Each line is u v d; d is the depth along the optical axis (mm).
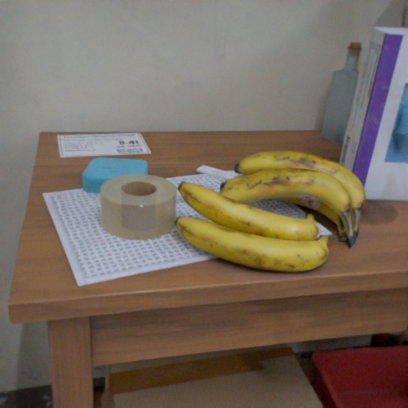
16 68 863
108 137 908
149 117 955
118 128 951
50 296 494
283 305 620
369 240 638
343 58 992
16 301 484
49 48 860
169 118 966
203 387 904
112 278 524
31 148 932
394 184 736
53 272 529
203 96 961
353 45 903
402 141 700
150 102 942
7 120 899
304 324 643
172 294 521
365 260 595
